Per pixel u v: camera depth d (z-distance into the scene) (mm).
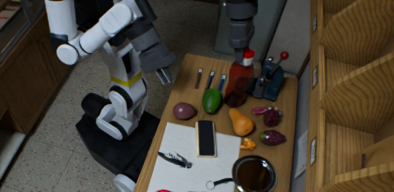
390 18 464
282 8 1895
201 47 2497
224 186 894
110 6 974
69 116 2222
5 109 1744
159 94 2262
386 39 493
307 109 917
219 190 889
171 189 903
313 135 471
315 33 589
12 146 2006
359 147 465
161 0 2892
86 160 2024
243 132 940
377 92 406
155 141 990
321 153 432
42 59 1969
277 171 905
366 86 404
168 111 1048
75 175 1973
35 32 1798
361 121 462
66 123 2192
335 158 459
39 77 2000
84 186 1930
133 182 1705
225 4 758
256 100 1047
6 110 1820
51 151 2081
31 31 1758
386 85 391
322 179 411
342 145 470
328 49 552
